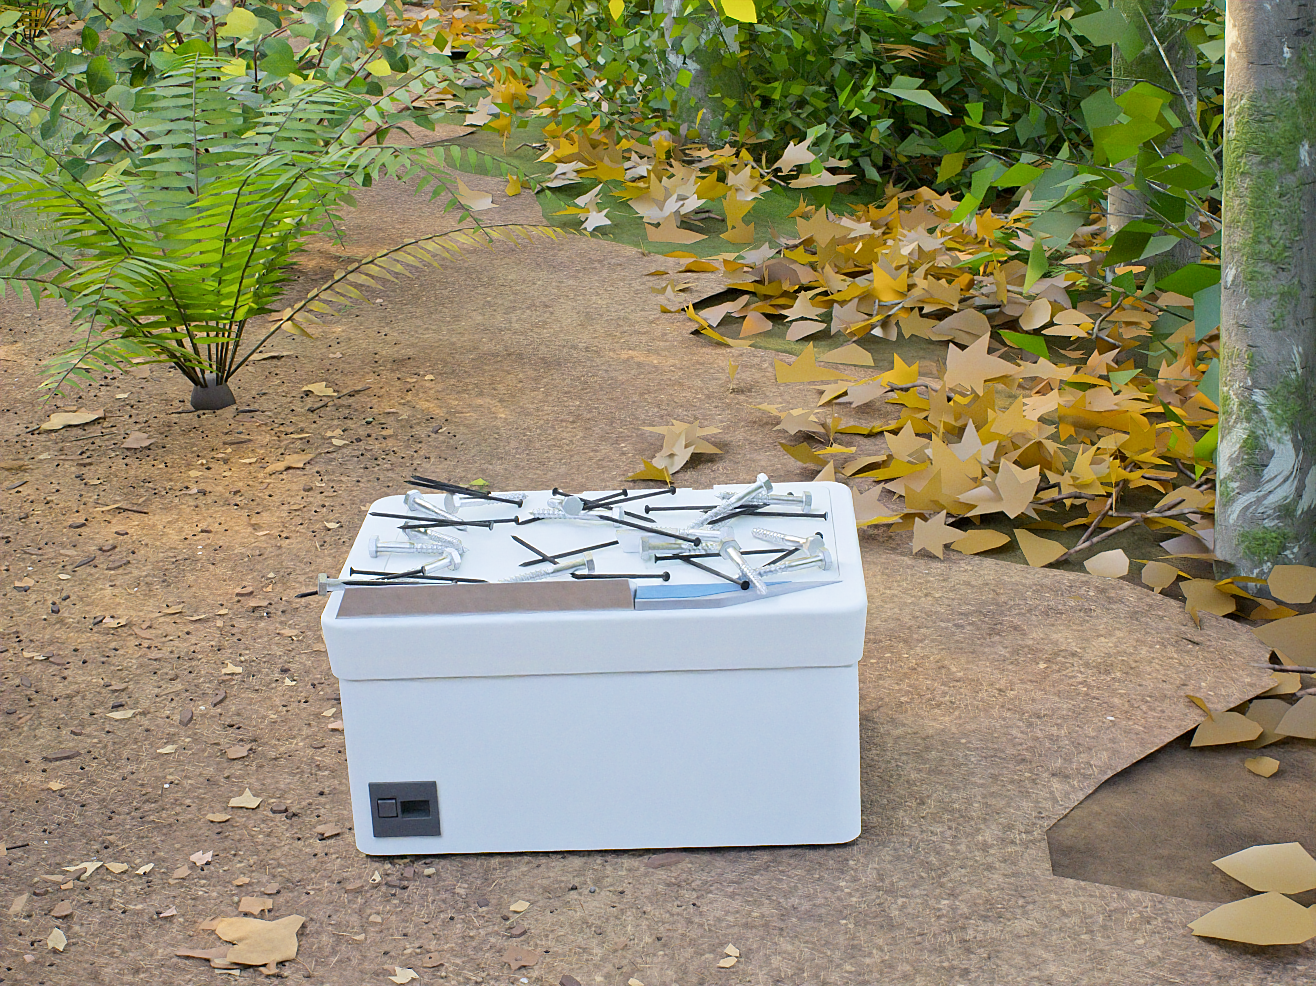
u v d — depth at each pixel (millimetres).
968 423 2650
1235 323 2331
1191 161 2960
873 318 3328
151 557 2508
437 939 1697
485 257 3815
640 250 3856
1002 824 1839
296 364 3235
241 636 2279
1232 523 2391
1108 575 2386
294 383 3143
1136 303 3930
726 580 1778
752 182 4246
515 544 1877
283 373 3193
